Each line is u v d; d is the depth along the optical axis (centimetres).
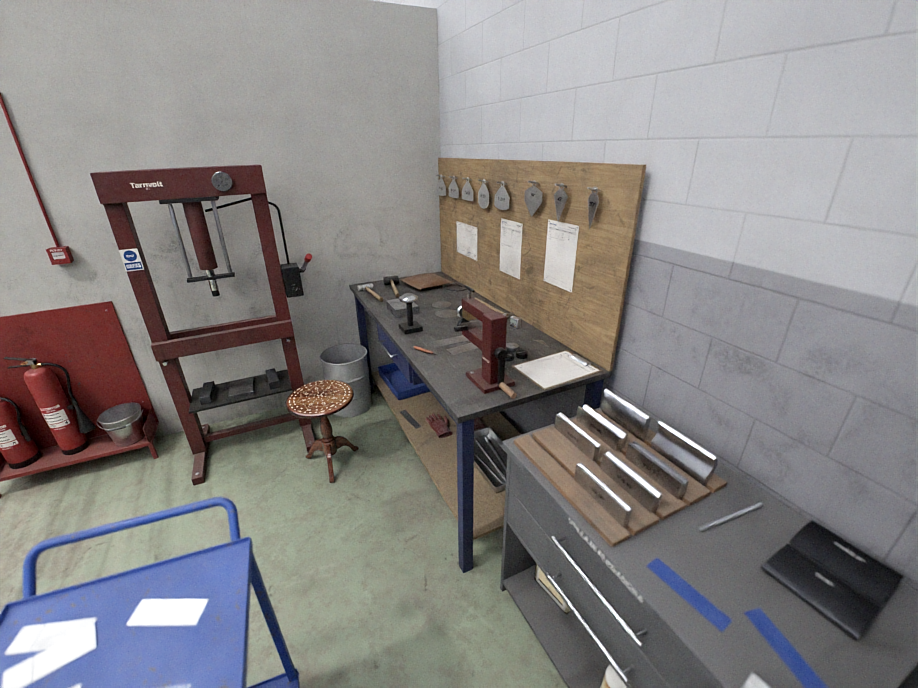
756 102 108.3
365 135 264.6
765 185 110.6
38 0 180.3
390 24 246.4
